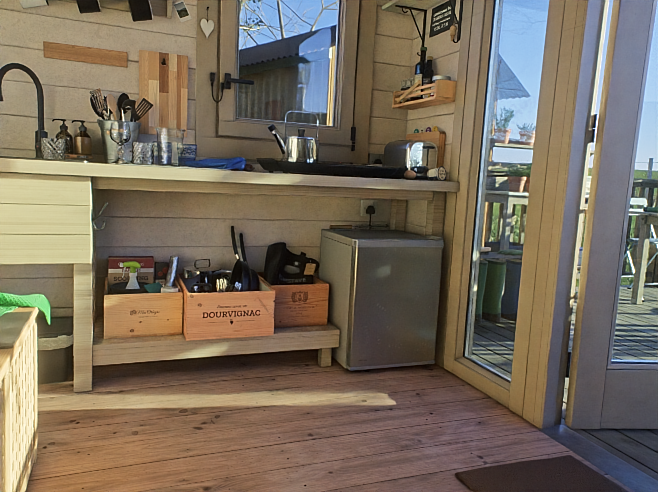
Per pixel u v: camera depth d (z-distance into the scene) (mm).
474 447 1903
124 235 2608
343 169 2449
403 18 2963
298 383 2389
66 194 2000
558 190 1989
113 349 2228
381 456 1807
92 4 2346
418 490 1625
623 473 1783
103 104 2371
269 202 2837
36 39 2379
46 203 1981
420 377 2535
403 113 3040
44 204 1981
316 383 2399
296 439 1889
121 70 2508
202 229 2733
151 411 2052
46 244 1999
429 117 2840
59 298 2546
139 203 2613
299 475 1670
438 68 2760
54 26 2396
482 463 1799
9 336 1259
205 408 2097
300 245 2930
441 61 2735
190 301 2289
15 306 1524
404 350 2570
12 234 1959
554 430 2057
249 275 2578
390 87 2991
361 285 2448
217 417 2028
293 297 2570
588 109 1956
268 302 2412
